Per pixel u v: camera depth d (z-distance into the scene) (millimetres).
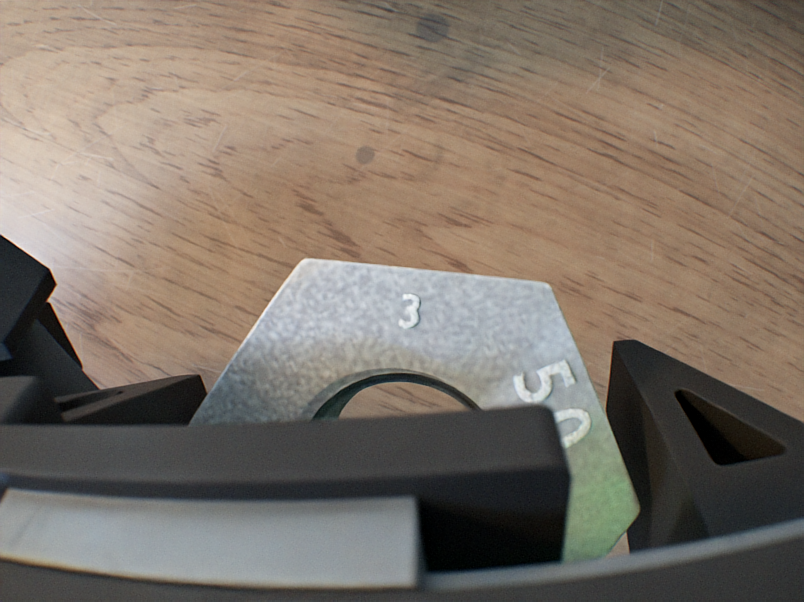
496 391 82
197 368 222
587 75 206
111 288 229
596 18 206
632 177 203
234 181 222
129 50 231
